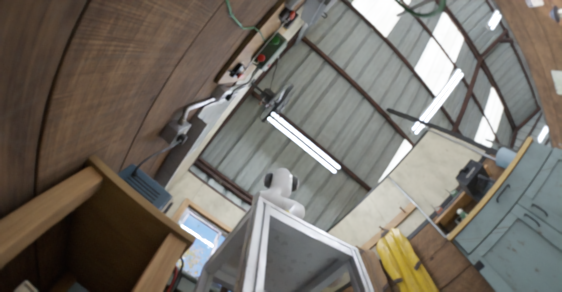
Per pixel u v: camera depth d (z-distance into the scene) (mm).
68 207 230
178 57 401
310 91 3320
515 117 4634
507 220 707
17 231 135
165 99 494
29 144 154
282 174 1148
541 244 487
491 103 4438
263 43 998
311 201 3383
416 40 3809
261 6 605
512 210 710
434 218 1531
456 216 1350
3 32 72
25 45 98
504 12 1533
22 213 154
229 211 2494
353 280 525
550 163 617
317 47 3255
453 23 4030
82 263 391
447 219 1354
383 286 1380
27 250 207
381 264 1666
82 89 203
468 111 4165
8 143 122
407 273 1309
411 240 1585
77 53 162
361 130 3544
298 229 564
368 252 1801
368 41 3521
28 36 96
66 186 238
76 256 385
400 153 3698
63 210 218
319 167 3369
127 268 378
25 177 164
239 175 3128
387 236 1755
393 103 3644
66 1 111
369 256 1746
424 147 2197
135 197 327
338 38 3402
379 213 2160
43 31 108
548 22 1078
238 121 3106
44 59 125
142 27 236
